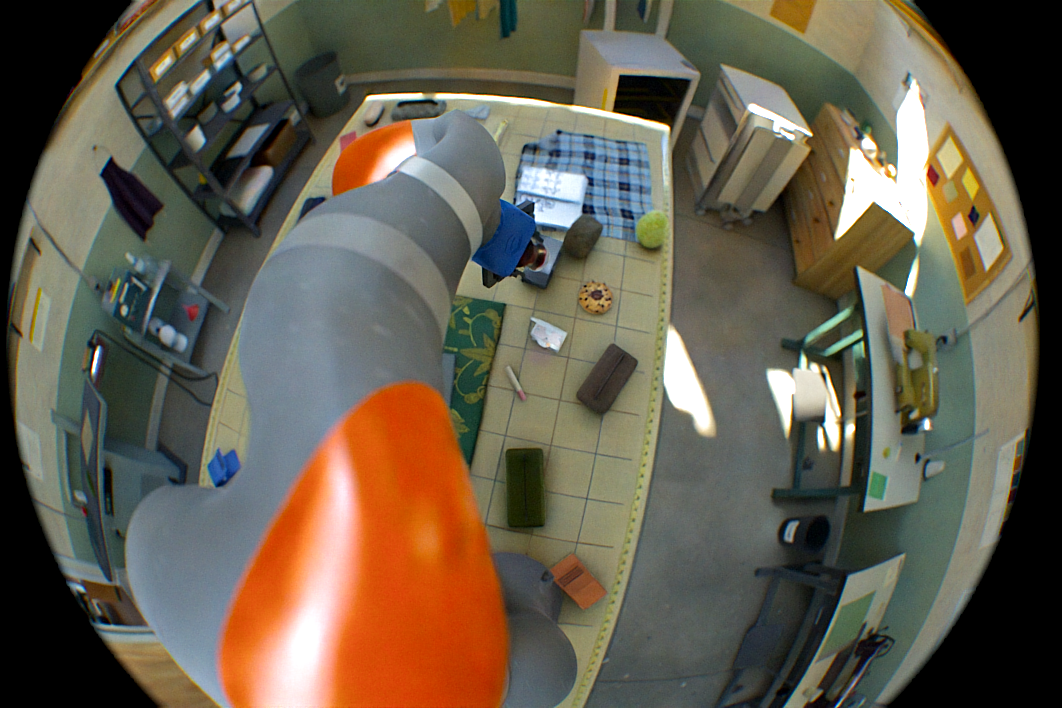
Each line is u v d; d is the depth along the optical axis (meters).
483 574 0.109
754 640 1.151
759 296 1.906
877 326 1.032
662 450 1.644
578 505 0.771
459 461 0.148
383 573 0.082
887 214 1.086
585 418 0.835
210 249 2.018
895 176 1.161
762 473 1.581
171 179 1.416
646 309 0.922
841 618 0.647
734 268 1.965
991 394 0.356
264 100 2.012
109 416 1.108
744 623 1.296
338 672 0.056
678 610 1.368
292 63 2.092
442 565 0.095
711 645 1.269
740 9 1.361
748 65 1.791
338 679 0.054
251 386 0.133
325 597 0.070
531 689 0.296
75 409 0.727
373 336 0.151
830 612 0.694
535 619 0.423
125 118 0.693
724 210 1.923
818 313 1.872
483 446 0.816
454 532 0.109
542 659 0.331
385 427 0.119
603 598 0.695
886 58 0.726
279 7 1.501
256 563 0.071
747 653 1.127
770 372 1.756
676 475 1.602
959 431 0.595
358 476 0.100
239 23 1.226
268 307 0.151
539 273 0.902
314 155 2.330
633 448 0.810
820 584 0.944
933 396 0.717
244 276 1.989
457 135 0.283
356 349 0.140
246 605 0.060
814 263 1.692
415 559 0.089
